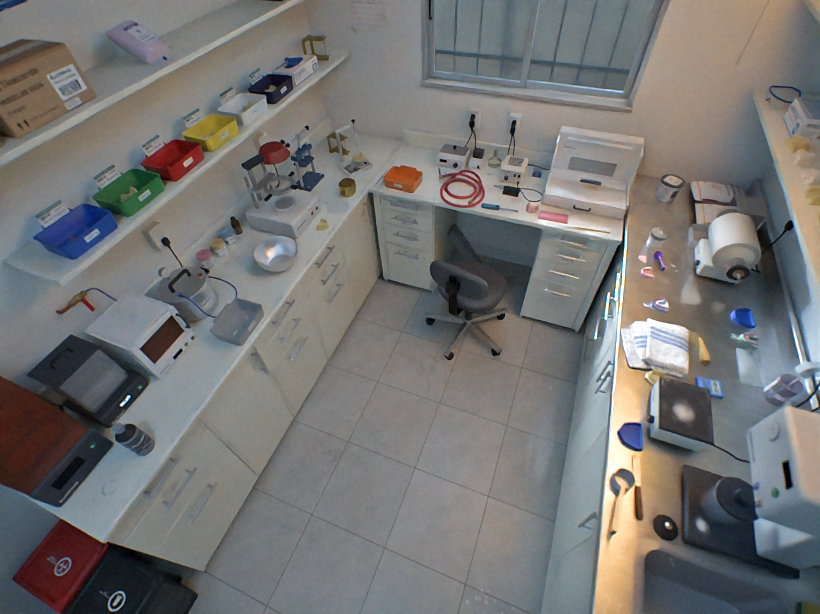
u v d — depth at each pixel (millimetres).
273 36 2154
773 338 1559
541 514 2006
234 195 2196
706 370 1483
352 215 2362
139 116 1601
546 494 2064
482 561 1889
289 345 2081
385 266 2906
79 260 1293
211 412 1636
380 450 2246
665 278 1779
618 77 2074
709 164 2131
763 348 1533
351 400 2446
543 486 2090
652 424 1322
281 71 2044
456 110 2438
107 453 1424
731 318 1628
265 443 2101
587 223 2109
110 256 1639
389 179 2409
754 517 1042
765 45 1712
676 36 1804
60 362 1352
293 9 2239
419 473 2158
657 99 2007
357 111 2693
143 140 1642
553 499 2048
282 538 1984
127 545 1396
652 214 2060
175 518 1594
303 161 2326
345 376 2553
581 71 2116
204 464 1678
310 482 2150
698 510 1164
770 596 1068
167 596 1613
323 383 2528
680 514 1186
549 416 2331
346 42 2382
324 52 2384
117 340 1468
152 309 1557
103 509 1305
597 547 1145
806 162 1385
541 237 2245
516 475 2131
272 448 2184
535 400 2398
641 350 1521
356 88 2574
